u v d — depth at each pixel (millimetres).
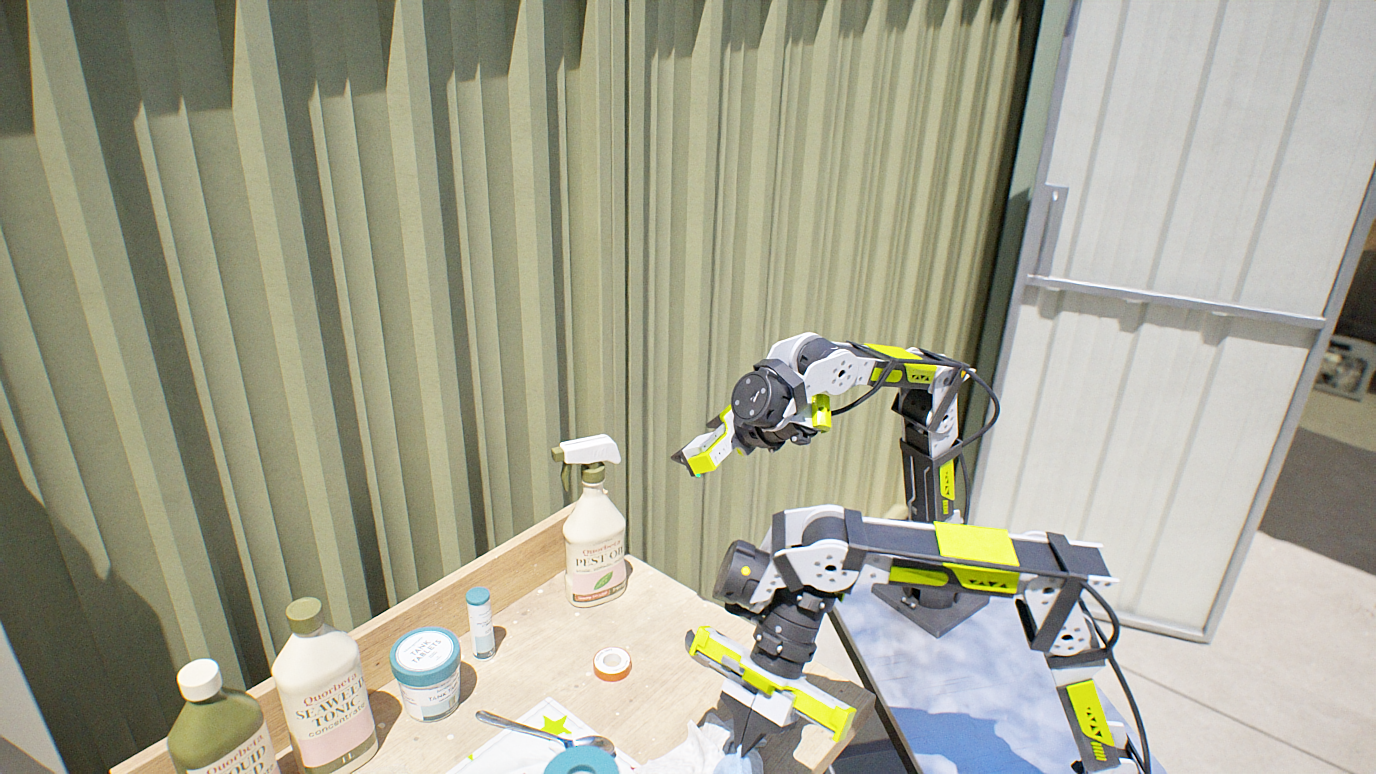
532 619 1275
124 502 960
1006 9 2369
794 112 1747
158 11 837
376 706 1118
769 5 1559
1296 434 3621
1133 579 2506
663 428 1735
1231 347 2141
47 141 791
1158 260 2120
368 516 1236
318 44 973
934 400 1179
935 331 2652
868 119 1937
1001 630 1389
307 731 962
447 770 1035
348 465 1183
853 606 1431
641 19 1314
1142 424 2298
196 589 1034
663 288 1600
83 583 950
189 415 989
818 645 2448
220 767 863
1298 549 2897
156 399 930
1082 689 879
